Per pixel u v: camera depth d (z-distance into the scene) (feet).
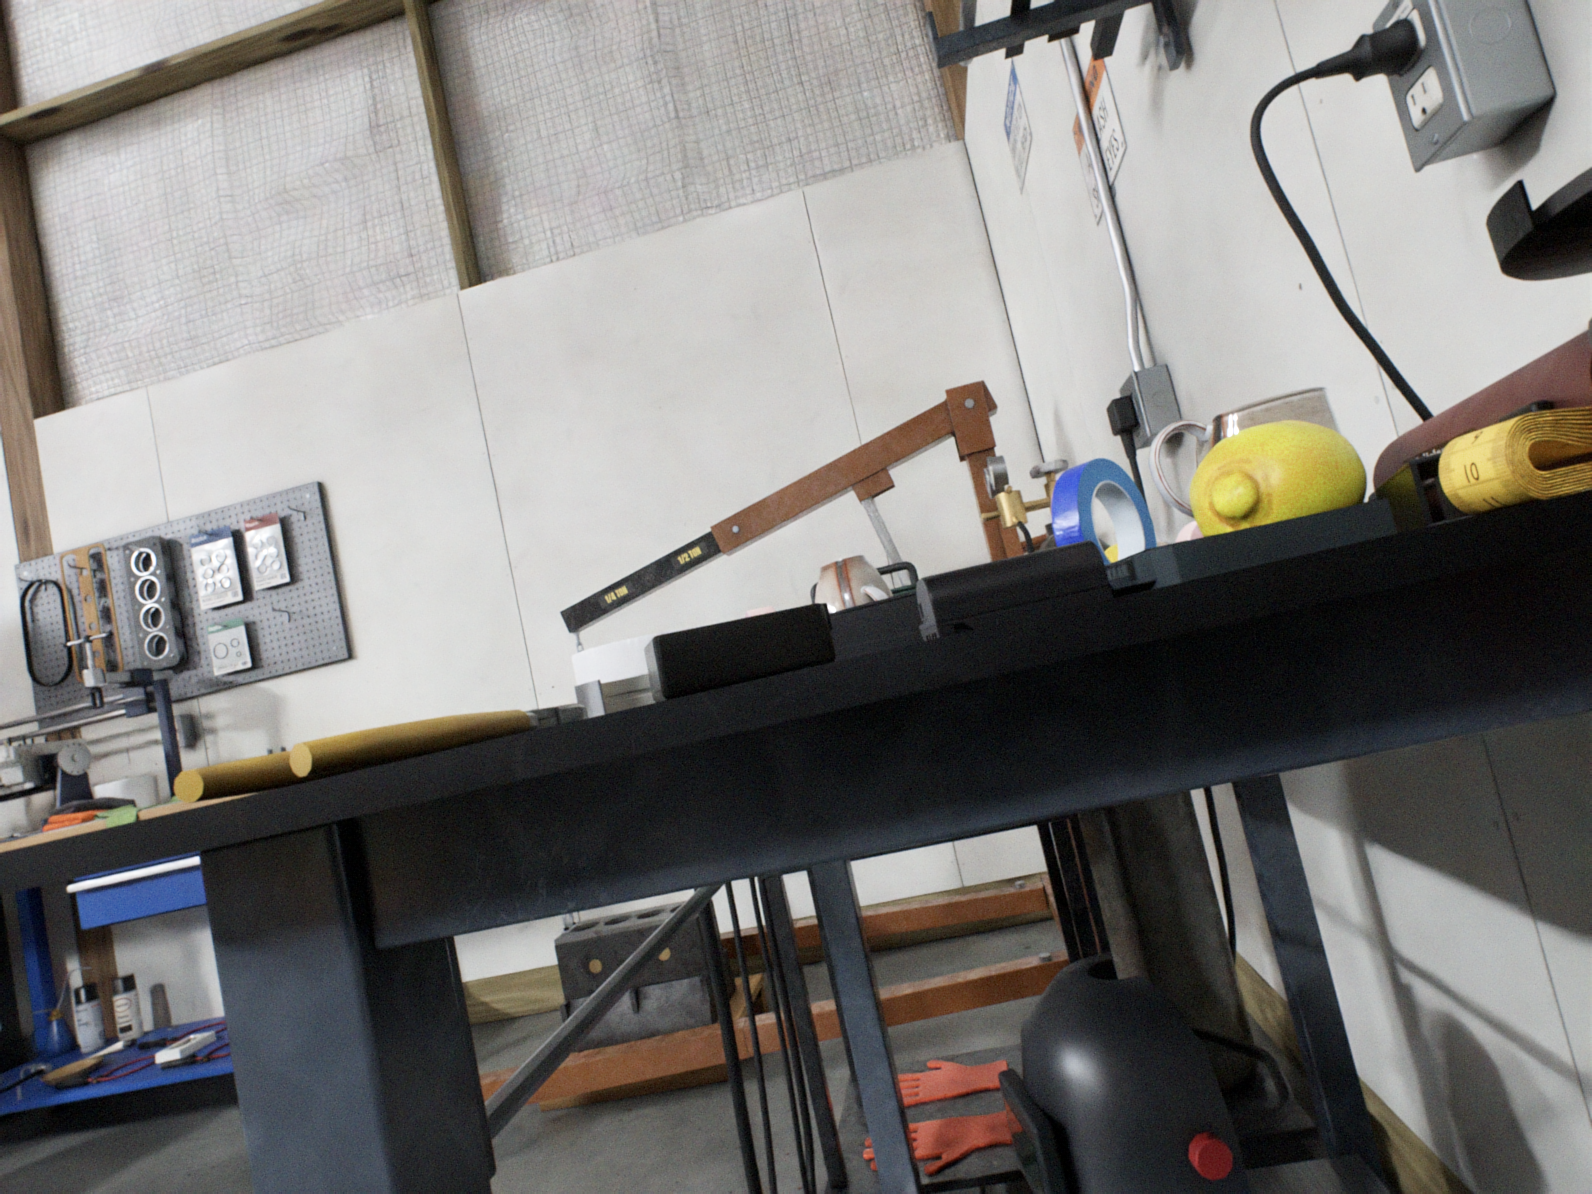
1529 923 2.497
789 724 0.768
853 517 9.131
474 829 0.806
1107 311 5.331
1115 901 4.381
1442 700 0.694
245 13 10.945
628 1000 7.173
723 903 9.129
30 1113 9.941
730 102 9.956
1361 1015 3.908
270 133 10.804
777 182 9.853
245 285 10.730
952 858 8.816
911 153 9.676
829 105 9.814
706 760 0.777
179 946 10.009
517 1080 1.361
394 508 9.890
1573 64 1.703
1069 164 5.410
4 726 9.639
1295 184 2.827
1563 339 1.885
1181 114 3.582
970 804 0.743
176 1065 7.970
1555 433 0.745
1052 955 6.166
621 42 10.156
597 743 0.639
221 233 10.757
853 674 0.615
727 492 9.340
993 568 0.935
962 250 9.104
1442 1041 3.194
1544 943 2.449
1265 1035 5.593
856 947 3.571
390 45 10.677
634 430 9.525
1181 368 4.276
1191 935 4.237
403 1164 0.791
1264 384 3.398
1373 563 0.569
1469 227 2.089
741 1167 5.442
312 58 10.815
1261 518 1.382
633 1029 7.049
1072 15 3.405
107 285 11.047
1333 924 3.989
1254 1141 3.838
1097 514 6.957
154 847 0.687
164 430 10.369
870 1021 3.549
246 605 10.026
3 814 10.428
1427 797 2.898
